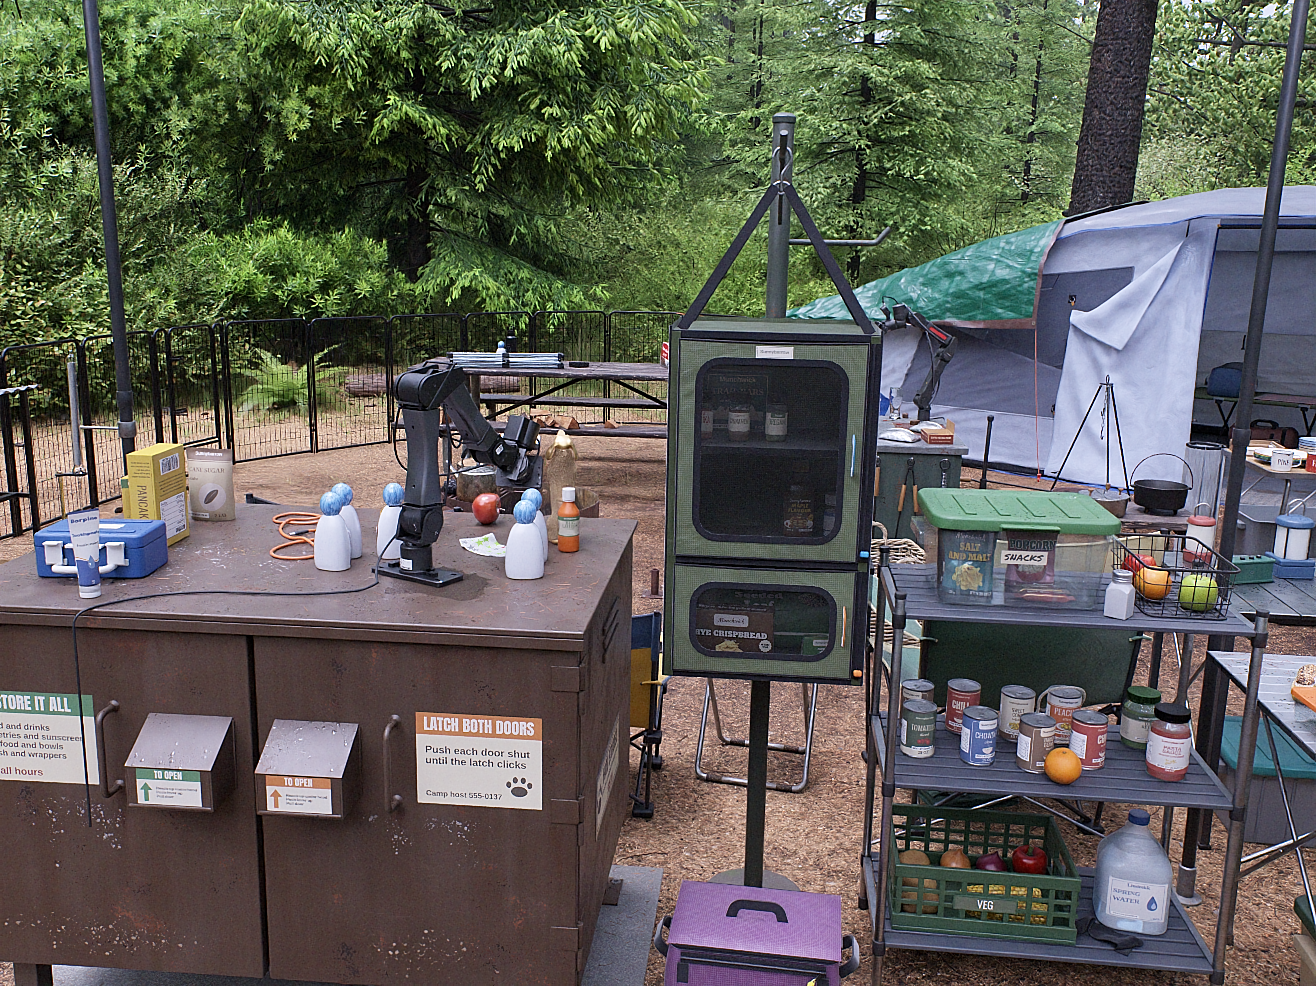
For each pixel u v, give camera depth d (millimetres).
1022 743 2613
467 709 2166
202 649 2189
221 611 2172
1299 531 3489
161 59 11184
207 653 2190
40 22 10646
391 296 11694
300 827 2250
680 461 2476
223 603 2218
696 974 2394
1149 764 2601
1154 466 7997
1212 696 2984
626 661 2892
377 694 2176
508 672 2143
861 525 2476
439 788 2205
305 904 2284
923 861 2861
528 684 2144
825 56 14051
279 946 2309
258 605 2210
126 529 2381
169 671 2205
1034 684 3209
